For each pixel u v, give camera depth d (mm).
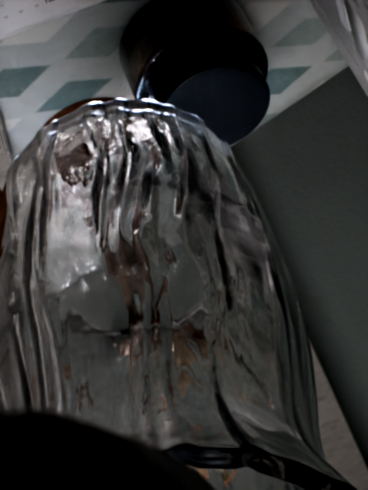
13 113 549
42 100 548
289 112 817
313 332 712
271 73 578
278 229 763
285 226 763
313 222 758
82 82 547
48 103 551
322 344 705
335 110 807
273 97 591
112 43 535
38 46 523
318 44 572
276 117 818
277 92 589
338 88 818
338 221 753
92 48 534
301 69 582
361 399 676
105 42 533
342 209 757
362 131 790
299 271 740
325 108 810
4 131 550
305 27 562
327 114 807
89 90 552
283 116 817
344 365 693
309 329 714
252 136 814
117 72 549
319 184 774
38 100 547
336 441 648
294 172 786
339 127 797
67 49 530
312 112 812
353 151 782
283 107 600
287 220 765
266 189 784
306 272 738
